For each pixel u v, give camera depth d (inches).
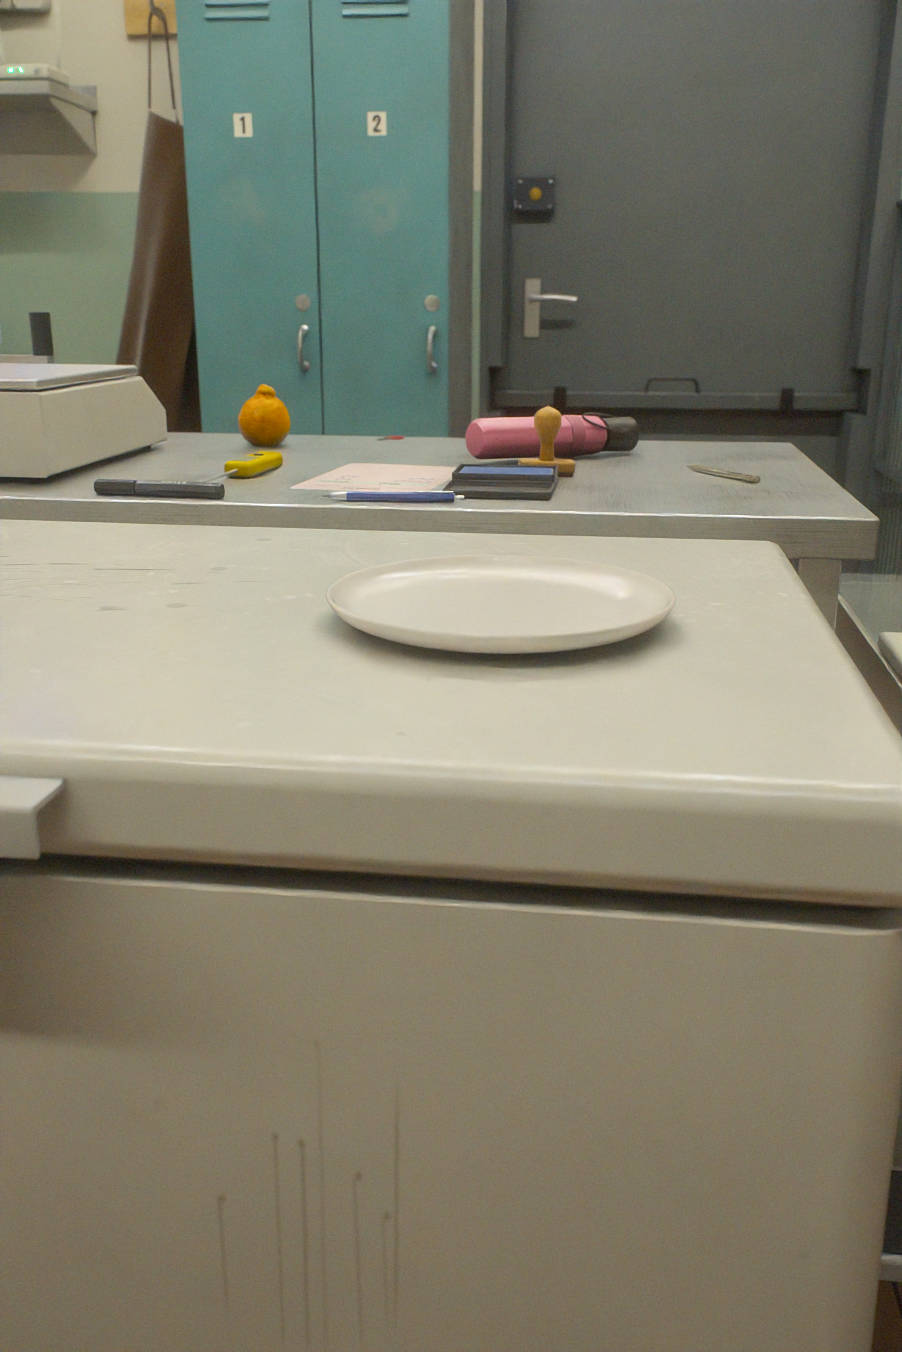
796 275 126.22
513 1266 23.45
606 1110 22.18
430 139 104.86
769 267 126.34
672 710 23.54
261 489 50.55
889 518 126.04
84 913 22.46
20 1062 23.62
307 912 21.83
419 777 20.75
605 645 27.95
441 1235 23.47
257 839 21.36
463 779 20.65
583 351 131.19
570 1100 22.22
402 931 21.68
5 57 124.74
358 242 108.09
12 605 31.41
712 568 35.95
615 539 40.26
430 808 20.74
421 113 104.37
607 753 21.30
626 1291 23.25
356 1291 24.13
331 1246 23.90
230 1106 23.27
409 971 21.90
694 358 129.88
